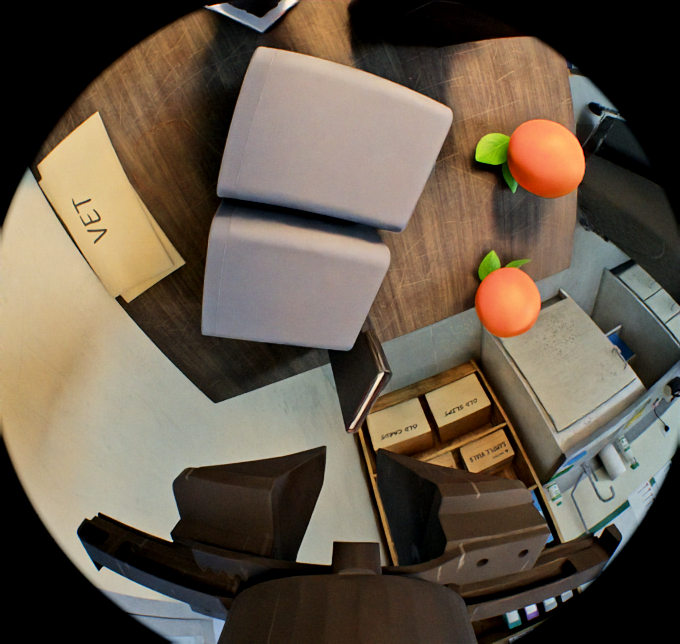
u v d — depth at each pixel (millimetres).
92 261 295
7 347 157
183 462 375
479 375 1746
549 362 1297
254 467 83
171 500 313
